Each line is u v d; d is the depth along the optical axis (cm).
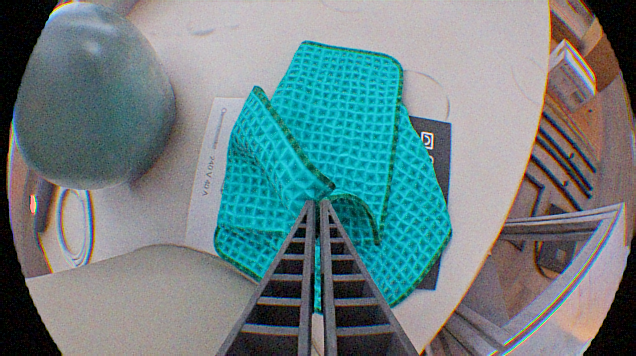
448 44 23.0
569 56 69.6
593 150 85.4
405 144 20.2
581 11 106.2
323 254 10.2
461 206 20.2
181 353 9.1
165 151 23.3
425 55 22.9
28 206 24.1
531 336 15.9
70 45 8.4
